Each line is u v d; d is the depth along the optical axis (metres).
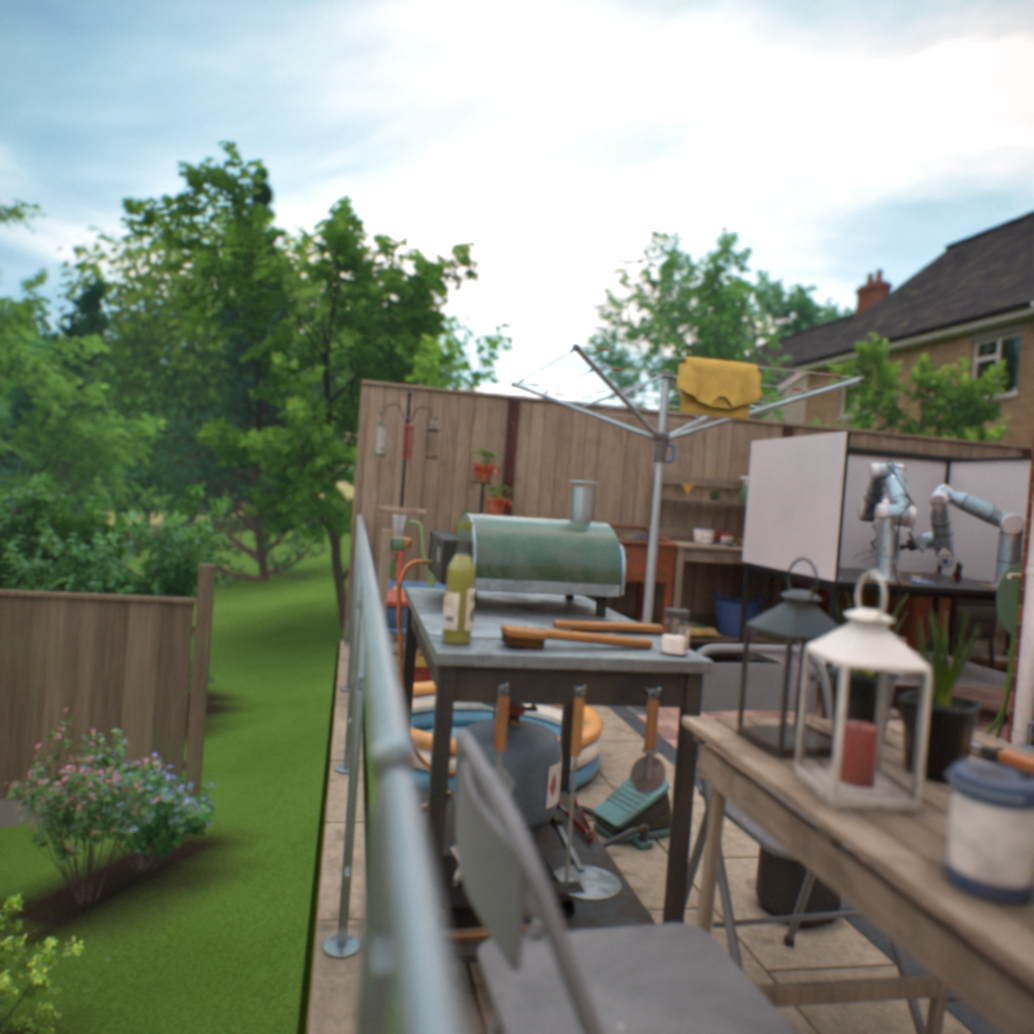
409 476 5.643
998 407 11.962
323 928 2.022
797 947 2.098
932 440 6.455
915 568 5.665
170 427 18.405
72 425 19.698
